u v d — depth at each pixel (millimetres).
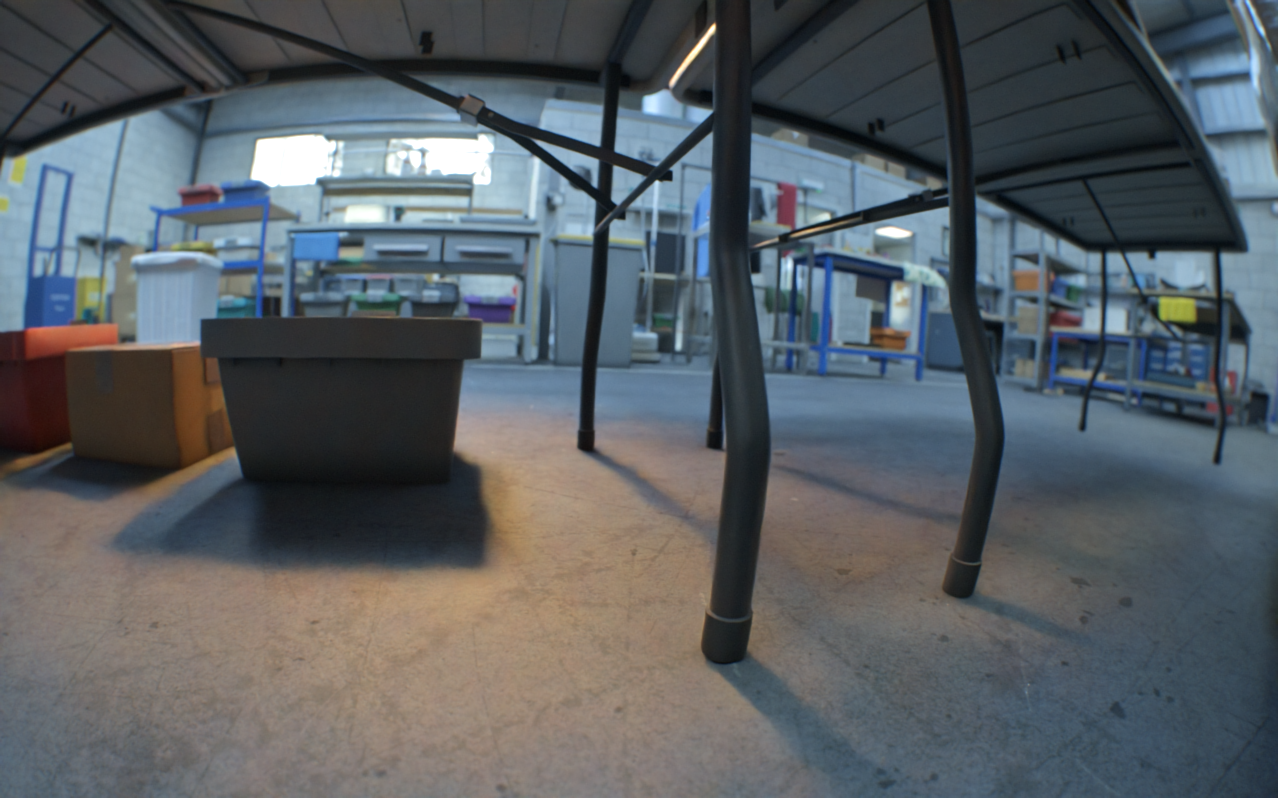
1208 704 132
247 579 315
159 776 109
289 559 365
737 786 194
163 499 413
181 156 5650
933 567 436
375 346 543
